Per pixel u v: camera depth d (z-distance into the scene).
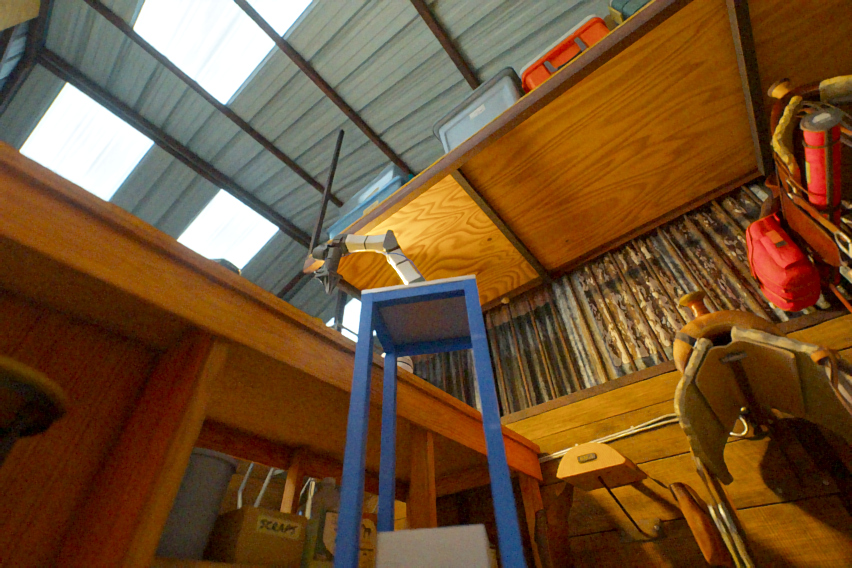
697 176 2.285
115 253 0.900
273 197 5.356
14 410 0.817
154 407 1.066
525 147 2.112
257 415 1.754
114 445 1.120
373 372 1.418
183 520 0.923
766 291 1.793
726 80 1.887
